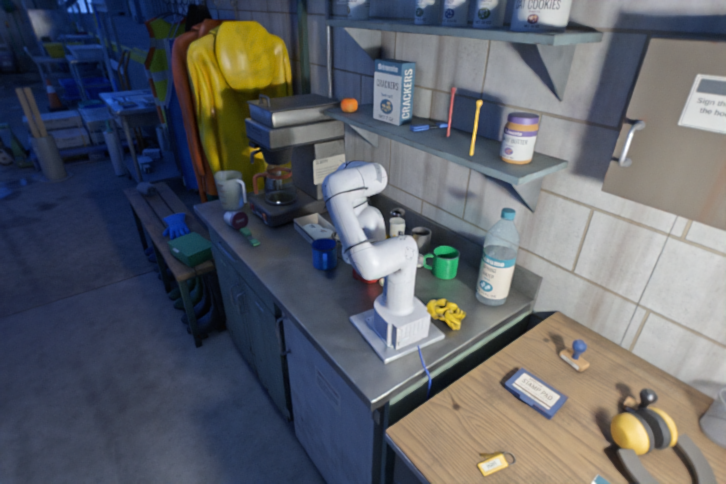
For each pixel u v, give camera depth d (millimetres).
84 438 1796
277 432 1836
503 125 1201
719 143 753
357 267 948
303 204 1687
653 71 801
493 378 1001
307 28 1864
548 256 1209
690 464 800
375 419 1063
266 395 2008
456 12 1068
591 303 1143
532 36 856
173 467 1690
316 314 1197
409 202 1647
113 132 4231
